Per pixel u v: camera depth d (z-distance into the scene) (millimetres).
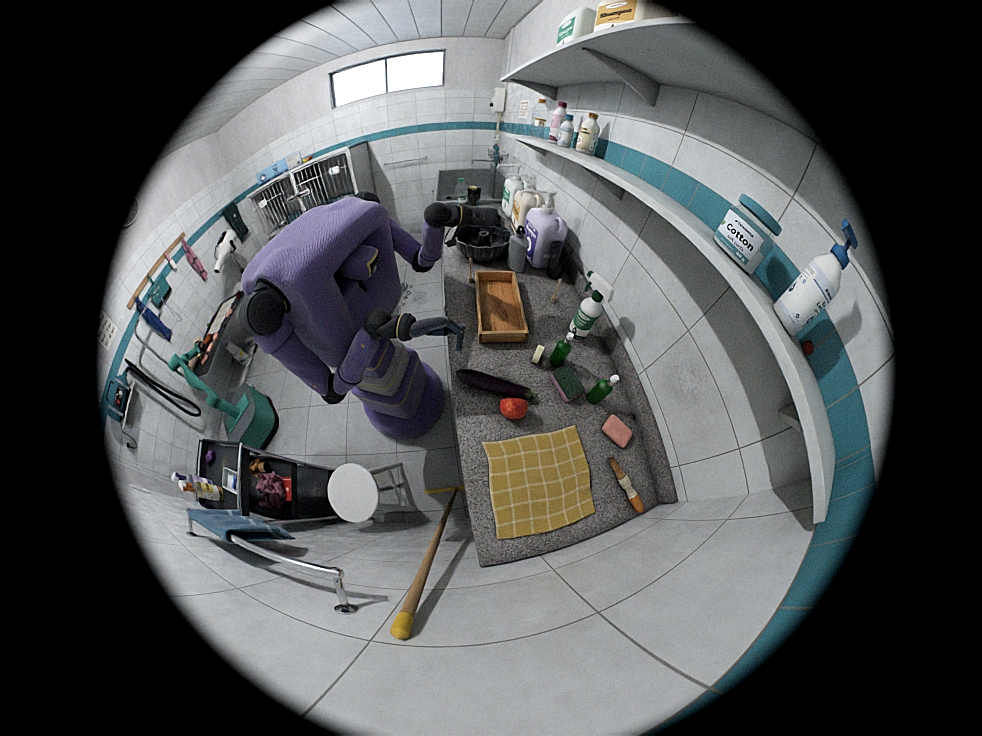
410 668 73
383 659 77
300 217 410
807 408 69
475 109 1255
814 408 67
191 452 609
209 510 172
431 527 953
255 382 1397
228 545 167
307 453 1212
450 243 549
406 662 82
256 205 978
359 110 920
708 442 351
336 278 529
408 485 1228
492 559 405
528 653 104
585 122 390
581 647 95
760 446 210
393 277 702
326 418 1364
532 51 386
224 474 390
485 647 122
